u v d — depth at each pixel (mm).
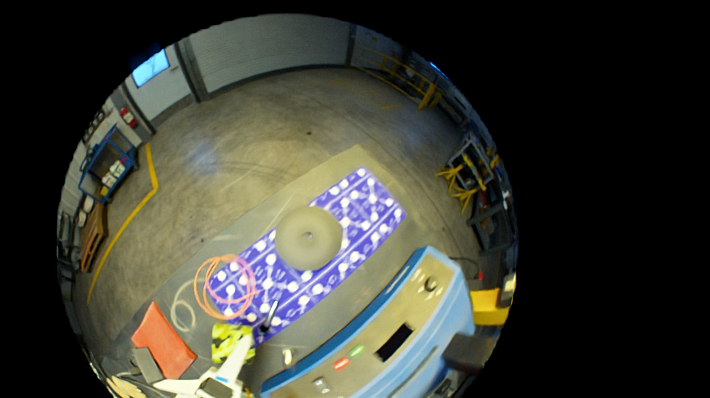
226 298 292
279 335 277
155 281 1153
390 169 1372
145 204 1332
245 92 1752
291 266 291
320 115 1554
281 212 329
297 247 299
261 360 265
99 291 1095
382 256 306
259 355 267
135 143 1462
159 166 1445
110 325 1000
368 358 188
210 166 1393
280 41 1091
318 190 339
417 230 318
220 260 309
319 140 1444
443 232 1220
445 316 171
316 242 300
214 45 706
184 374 248
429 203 1292
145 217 1296
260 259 307
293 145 1427
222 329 172
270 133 1474
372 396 150
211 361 262
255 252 310
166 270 1175
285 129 1486
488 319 153
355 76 2042
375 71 2412
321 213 312
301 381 202
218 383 119
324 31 821
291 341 274
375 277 297
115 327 1005
